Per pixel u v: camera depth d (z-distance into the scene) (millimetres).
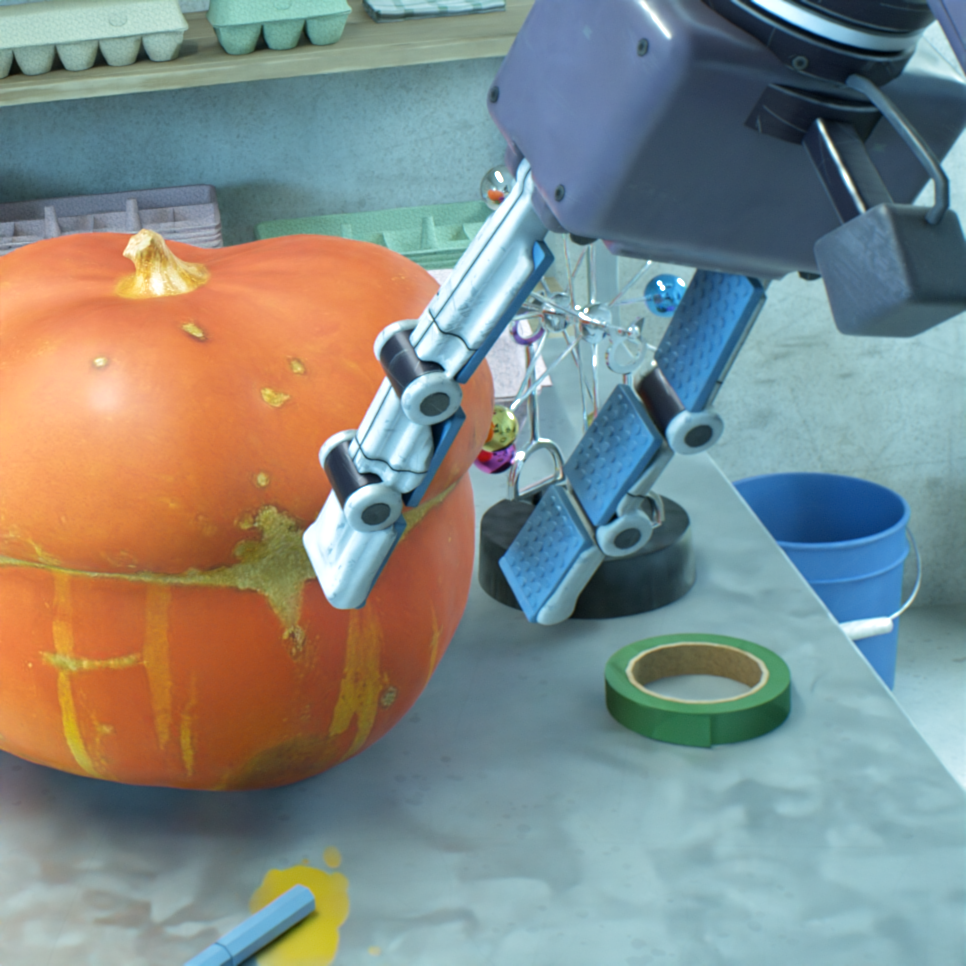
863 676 917
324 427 801
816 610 980
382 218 2743
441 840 828
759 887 776
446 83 2798
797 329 2878
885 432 2914
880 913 753
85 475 785
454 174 2830
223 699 804
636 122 512
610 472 624
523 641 981
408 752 896
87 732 824
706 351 599
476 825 836
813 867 785
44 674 820
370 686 822
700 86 507
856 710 890
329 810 858
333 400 808
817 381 2897
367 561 614
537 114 543
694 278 605
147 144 2827
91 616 806
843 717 885
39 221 2643
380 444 596
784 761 857
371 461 599
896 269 481
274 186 2839
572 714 912
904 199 545
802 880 778
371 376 815
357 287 847
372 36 2472
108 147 2829
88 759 835
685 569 1008
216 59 2437
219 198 2845
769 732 880
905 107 526
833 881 775
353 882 807
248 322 833
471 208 2737
